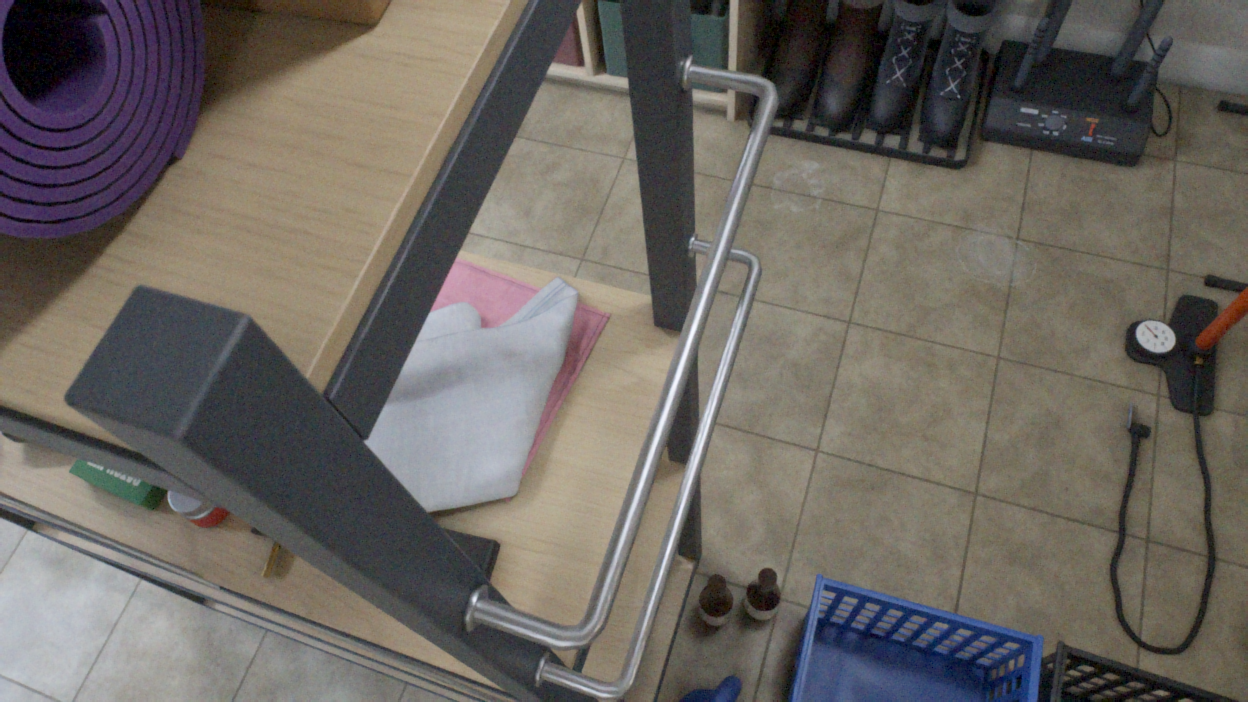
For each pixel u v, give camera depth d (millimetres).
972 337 1852
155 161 287
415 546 350
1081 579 1604
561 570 774
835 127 2104
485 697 937
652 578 629
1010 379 1799
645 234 742
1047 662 1363
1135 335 1776
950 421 1771
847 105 2074
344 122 298
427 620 386
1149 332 1776
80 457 293
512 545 789
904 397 1805
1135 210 1953
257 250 276
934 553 1654
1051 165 2032
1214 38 1986
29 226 249
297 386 243
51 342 268
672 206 695
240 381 219
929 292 1912
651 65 569
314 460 261
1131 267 1889
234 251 277
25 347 268
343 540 291
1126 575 1599
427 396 854
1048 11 2068
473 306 911
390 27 317
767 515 1721
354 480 288
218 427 215
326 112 301
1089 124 1981
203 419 209
